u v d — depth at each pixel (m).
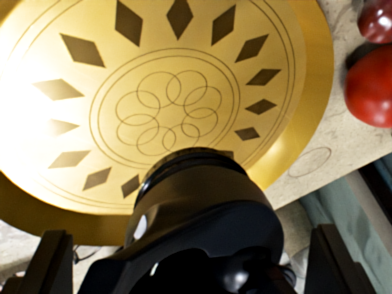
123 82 0.276
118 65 0.264
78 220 0.352
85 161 0.312
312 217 2.554
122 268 0.119
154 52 0.270
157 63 0.277
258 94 0.348
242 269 0.167
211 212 0.145
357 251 1.883
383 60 0.355
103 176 0.333
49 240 0.136
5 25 0.215
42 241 0.136
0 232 0.333
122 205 0.373
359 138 0.502
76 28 0.234
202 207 0.148
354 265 0.142
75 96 0.266
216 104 0.333
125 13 0.240
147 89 0.289
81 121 0.283
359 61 0.364
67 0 0.220
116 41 0.251
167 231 0.134
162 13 0.252
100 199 0.353
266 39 0.307
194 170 0.171
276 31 0.306
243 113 0.357
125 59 0.263
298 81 0.360
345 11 0.331
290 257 1.975
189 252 0.204
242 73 0.321
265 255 0.174
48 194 0.320
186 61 0.287
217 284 0.171
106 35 0.245
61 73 0.250
